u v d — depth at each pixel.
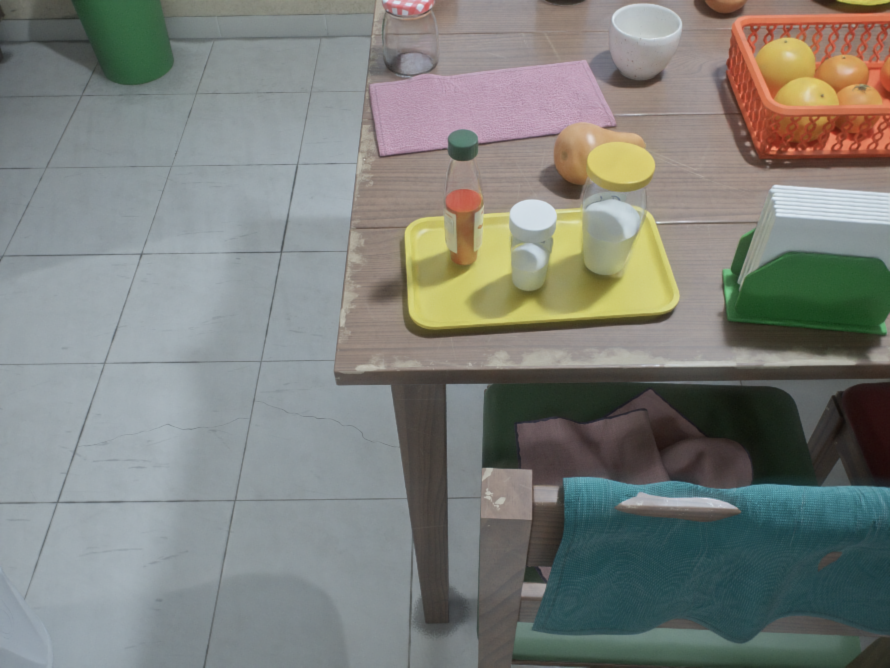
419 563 1.214
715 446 1.002
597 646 0.907
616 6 1.216
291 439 1.634
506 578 0.610
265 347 1.787
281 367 1.751
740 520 0.530
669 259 0.878
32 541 1.502
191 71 2.483
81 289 1.907
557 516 0.544
